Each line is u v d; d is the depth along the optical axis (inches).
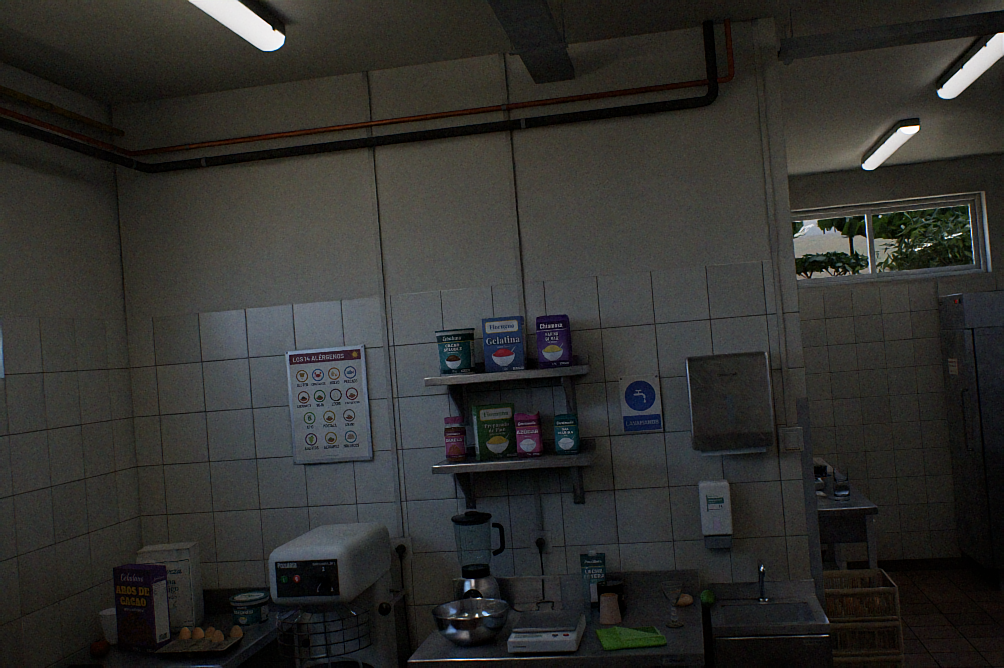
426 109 152.87
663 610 137.86
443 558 151.83
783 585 142.35
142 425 160.79
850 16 146.60
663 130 146.50
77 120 149.89
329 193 155.55
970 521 271.03
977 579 274.47
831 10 143.10
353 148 153.02
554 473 148.93
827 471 263.14
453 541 151.58
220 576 158.23
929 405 289.33
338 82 155.40
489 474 150.66
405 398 153.05
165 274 160.36
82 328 149.46
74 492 144.24
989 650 215.84
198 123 159.51
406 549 152.65
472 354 145.25
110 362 155.98
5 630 127.67
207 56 141.10
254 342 157.46
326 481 155.22
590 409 148.02
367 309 154.22
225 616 154.70
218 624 150.07
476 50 148.40
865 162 268.18
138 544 159.50
